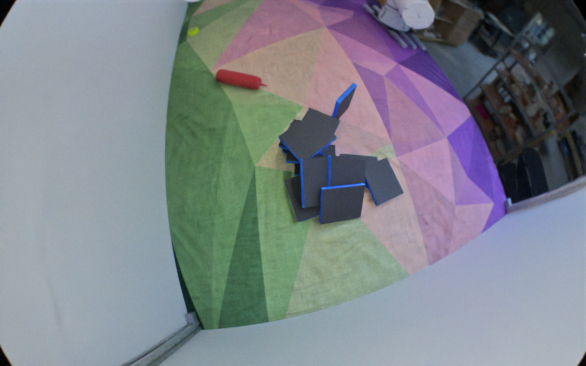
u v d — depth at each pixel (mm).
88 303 174
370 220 559
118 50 334
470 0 2716
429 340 190
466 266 369
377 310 372
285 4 890
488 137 1510
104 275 239
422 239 543
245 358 285
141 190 441
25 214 95
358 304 448
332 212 519
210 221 553
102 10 212
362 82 702
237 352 313
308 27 808
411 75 732
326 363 230
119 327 217
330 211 516
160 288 401
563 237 135
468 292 255
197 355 298
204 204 566
